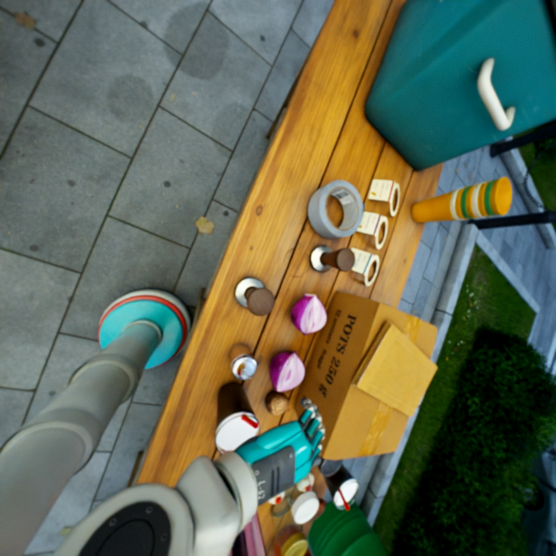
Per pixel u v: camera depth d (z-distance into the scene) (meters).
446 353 2.023
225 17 0.956
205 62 0.946
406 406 0.367
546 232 3.091
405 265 0.538
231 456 0.134
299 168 0.379
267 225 0.365
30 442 0.289
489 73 0.259
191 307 1.054
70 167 0.790
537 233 3.127
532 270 3.206
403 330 0.358
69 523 0.912
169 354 0.897
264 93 1.081
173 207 0.967
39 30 0.703
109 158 0.840
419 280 1.843
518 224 1.760
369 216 0.439
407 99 0.356
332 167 0.409
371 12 0.408
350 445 0.336
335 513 1.616
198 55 0.930
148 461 0.323
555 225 3.171
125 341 0.631
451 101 0.329
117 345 0.597
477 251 2.046
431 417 2.047
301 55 1.143
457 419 2.062
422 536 1.890
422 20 0.332
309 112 0.374
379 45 0.426
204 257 1.054
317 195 0.367
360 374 0.308
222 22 0.954
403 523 2.047
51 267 0.800
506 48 0.245
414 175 0.516
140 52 0.837
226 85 0.998
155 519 0.085
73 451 0.314
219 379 0.360
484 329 2.230
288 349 0.413
